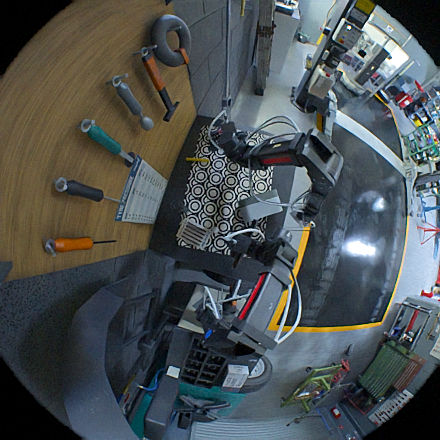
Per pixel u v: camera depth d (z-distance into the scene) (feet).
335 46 1.913
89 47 0.266
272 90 5.520
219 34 1.492
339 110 5.501
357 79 4.591
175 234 2.112
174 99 1.422
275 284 0.976
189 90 1.631
